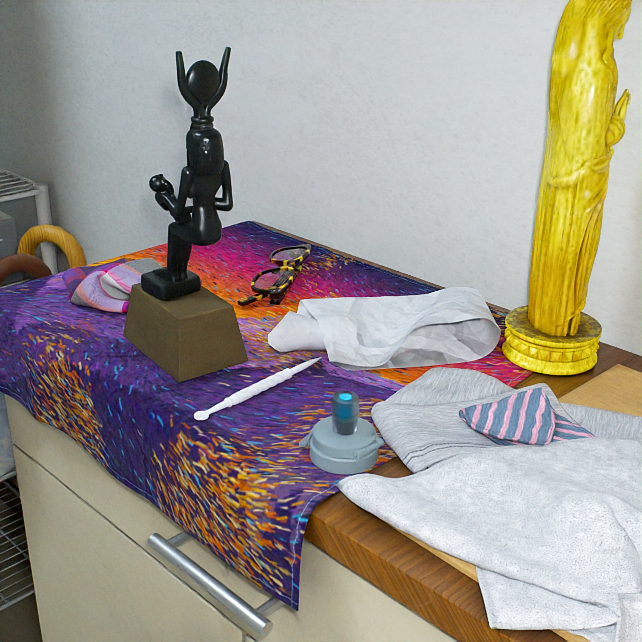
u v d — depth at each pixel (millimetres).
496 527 504
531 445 578
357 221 954
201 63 599
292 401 657
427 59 826
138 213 1267
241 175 1074
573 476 547
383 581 502
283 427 622
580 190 643
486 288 855
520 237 809
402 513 507
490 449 568
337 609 563
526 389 637
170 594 732
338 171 953
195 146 614
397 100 866
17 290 838
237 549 582
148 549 737
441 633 496
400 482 544
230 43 1018
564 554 471
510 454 566
